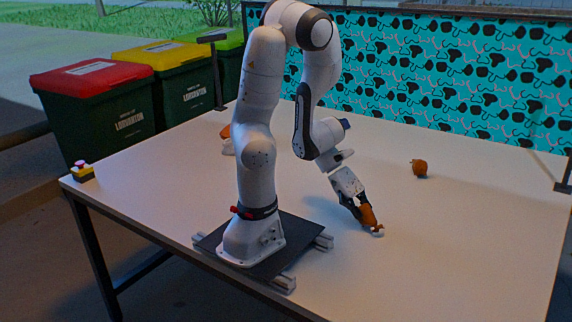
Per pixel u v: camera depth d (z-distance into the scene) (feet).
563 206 4.767
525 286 3.732
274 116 7.666
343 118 7.035
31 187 10.654
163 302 7.679
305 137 4.141
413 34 6.381
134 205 5.251
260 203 3.953
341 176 4.537
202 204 5.194
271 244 4.148
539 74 5.588
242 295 7.740
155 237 4.905
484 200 4.958
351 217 4.797
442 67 6.323
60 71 9.317
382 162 5.916
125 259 8.798
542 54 5.473
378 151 6.222
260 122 3.765
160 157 6.413
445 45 6.166
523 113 5.905
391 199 5.080
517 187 5.169
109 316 7.249
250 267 3.922
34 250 9.208
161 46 11.069
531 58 5.568
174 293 7.866
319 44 3.375
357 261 4.143
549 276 3.821
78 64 9.807
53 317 7.474
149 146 6.788
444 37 6.128
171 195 5.418
